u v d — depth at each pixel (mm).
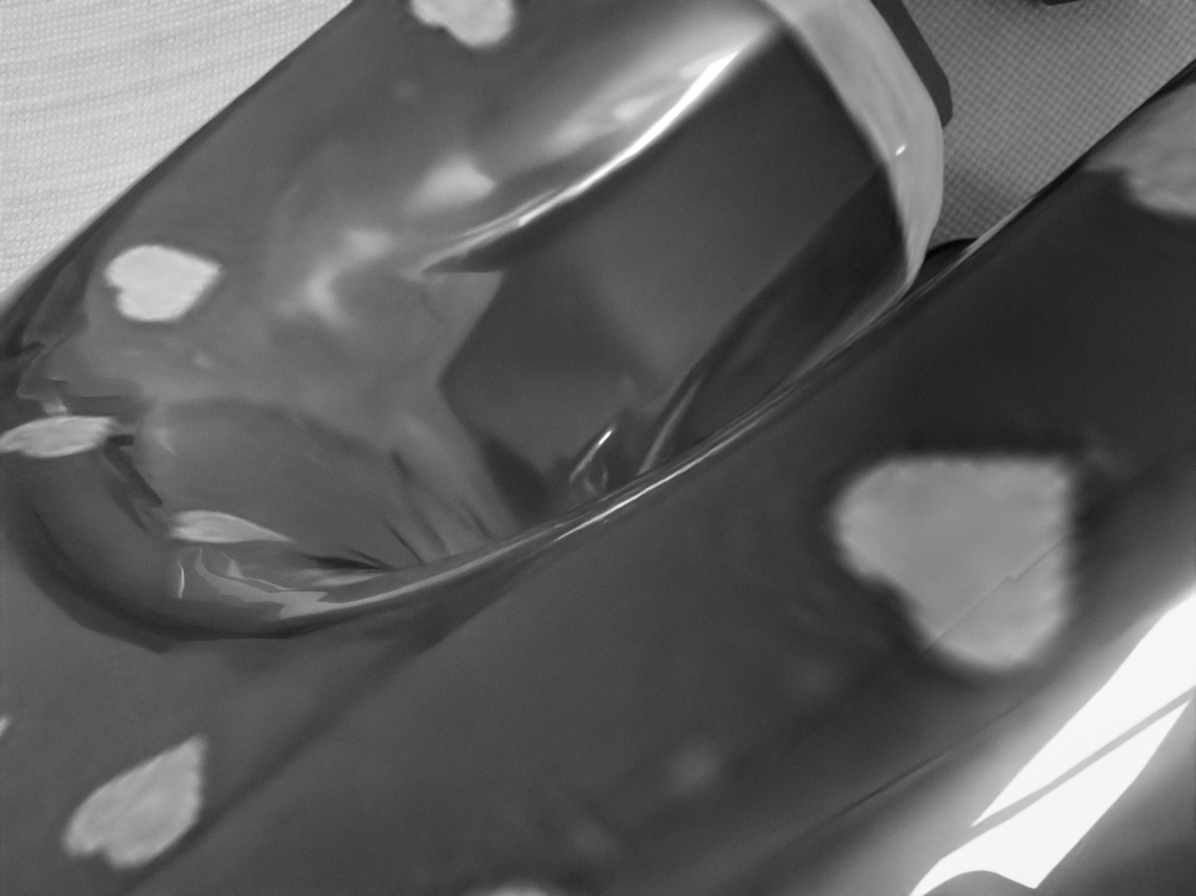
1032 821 77
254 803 84
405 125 140
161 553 105
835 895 77
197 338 133
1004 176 379
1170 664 77
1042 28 383
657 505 84
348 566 102
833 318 148
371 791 81
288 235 137
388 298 137
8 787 94
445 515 135
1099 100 384
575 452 141
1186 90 84
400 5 143
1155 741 77
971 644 78
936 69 146
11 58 340
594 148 139
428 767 81
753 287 143
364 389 134
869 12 142
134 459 119
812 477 81
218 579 100
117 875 85
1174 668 77
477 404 138
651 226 140
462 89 140
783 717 78
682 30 139
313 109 141
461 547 135
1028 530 78
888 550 79
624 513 85
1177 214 81
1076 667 77
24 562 109
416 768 81
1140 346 79
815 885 77
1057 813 77
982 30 380
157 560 104
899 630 78
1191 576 77
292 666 89
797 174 142
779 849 77
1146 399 79
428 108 140
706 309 142
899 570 79
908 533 79
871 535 79
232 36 348
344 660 87
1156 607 77
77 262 140
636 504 85
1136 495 78
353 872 80
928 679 78
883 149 143
